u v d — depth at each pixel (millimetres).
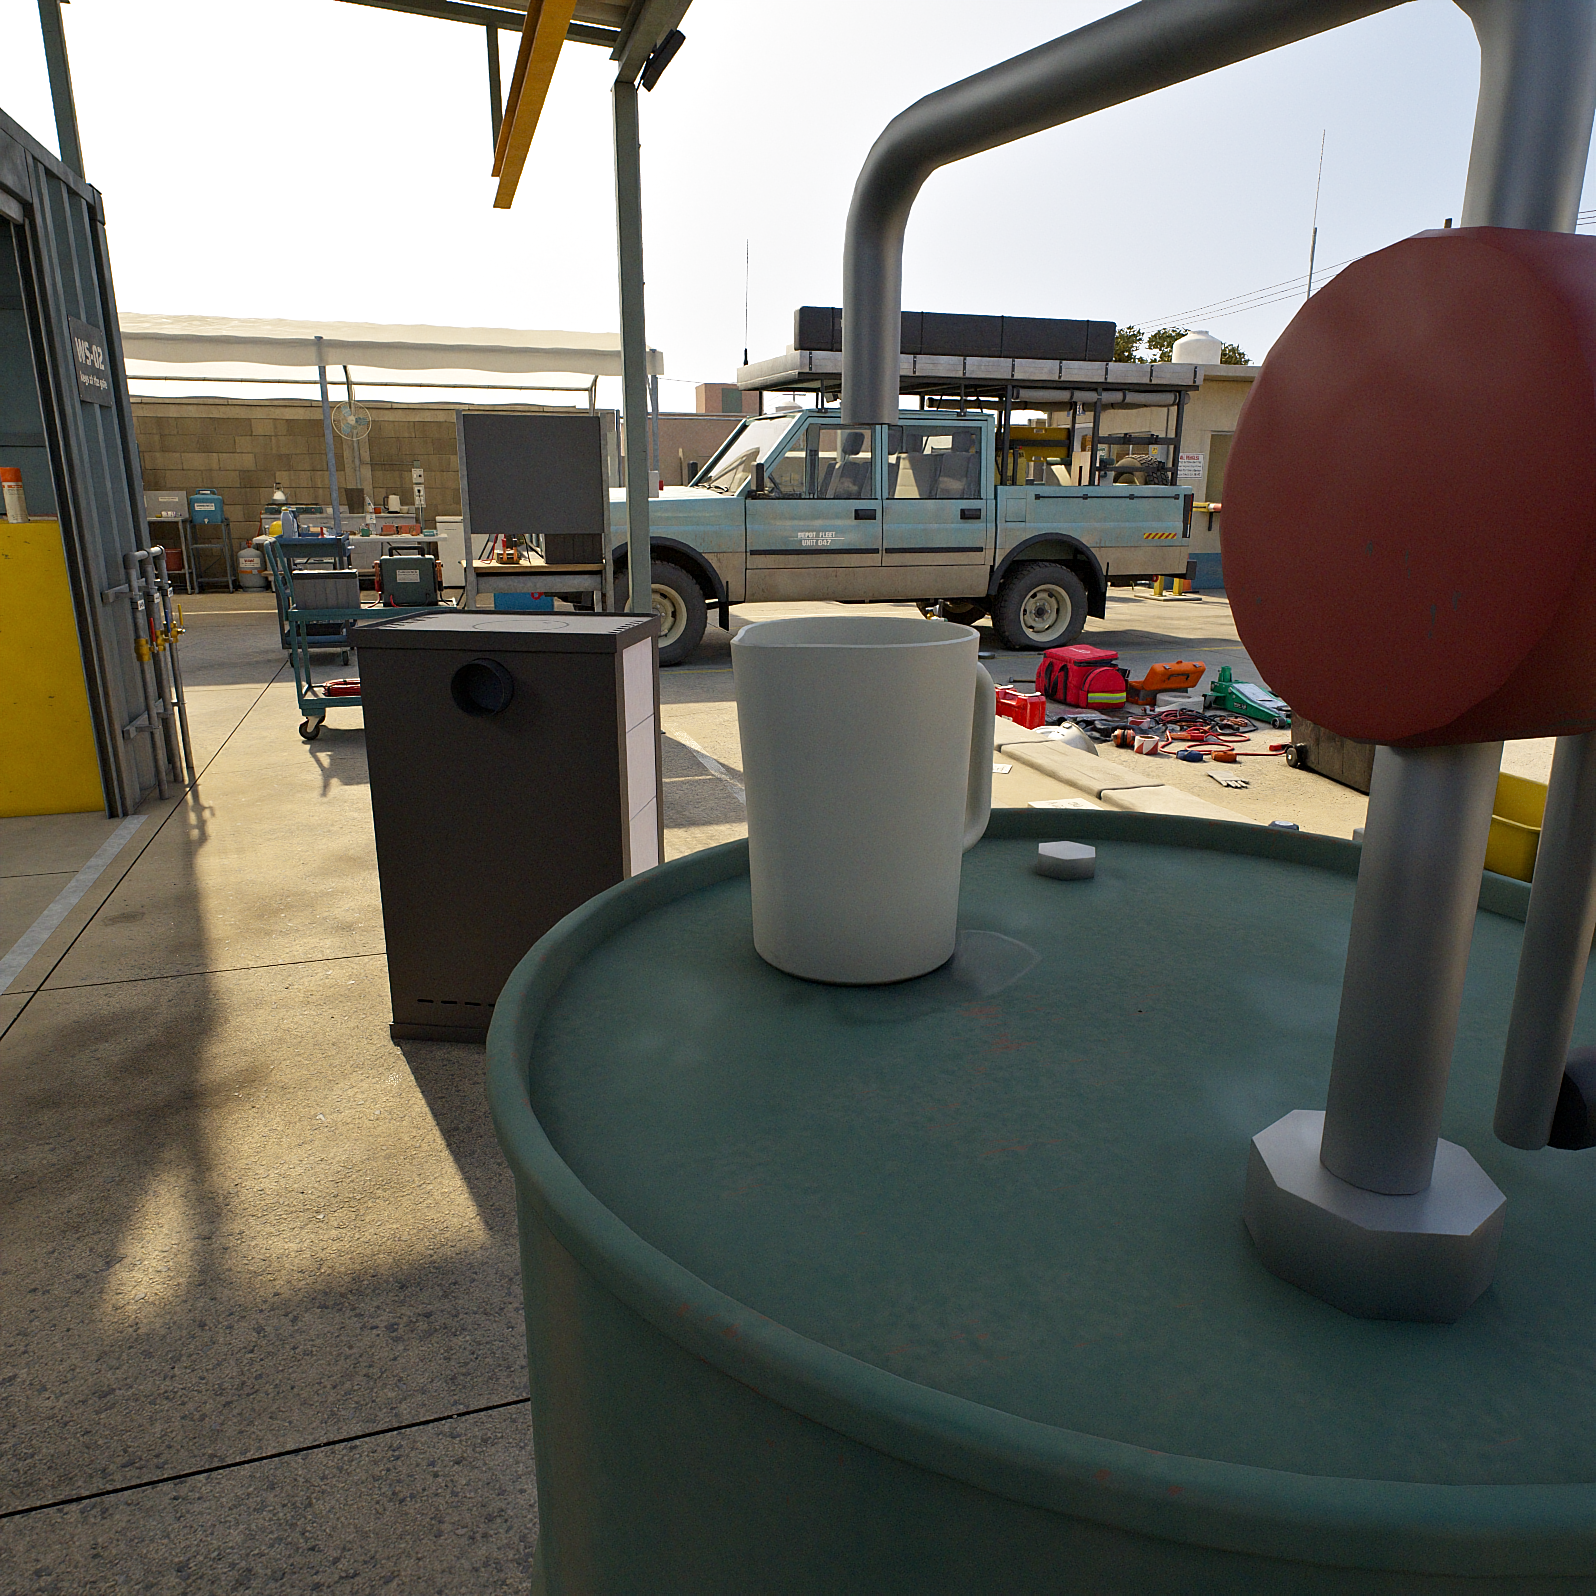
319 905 3622
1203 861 748
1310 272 14728
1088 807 4157
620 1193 396
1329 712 315
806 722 519
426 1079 2569
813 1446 308
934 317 8254
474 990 2703
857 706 514
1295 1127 382
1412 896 323
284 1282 1916
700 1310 315
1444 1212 338
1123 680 6808
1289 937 622
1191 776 5266
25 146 3961
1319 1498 257
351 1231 2047
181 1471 1550
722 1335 308
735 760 5537
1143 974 574
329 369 13496
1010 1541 285
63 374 4176
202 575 13913
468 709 2495
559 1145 425
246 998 2969
